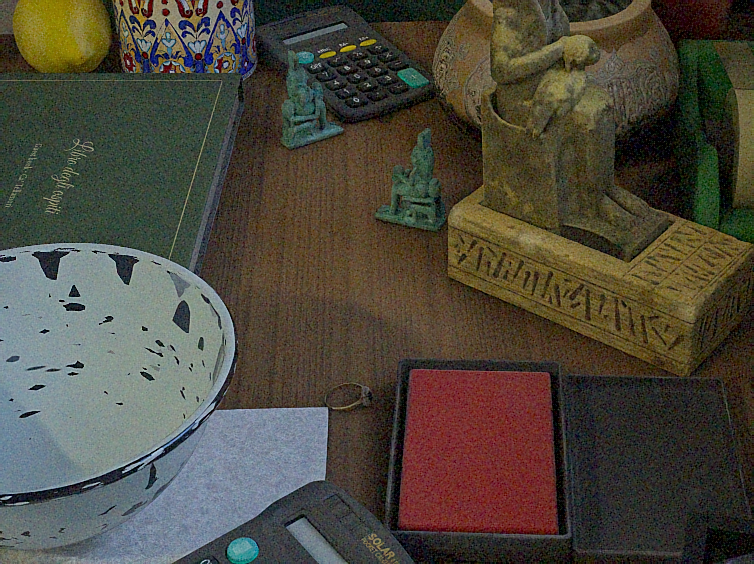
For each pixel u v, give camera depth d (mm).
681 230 676
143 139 797
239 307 702
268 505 583
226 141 826
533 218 681
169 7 852
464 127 792
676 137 801
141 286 606
